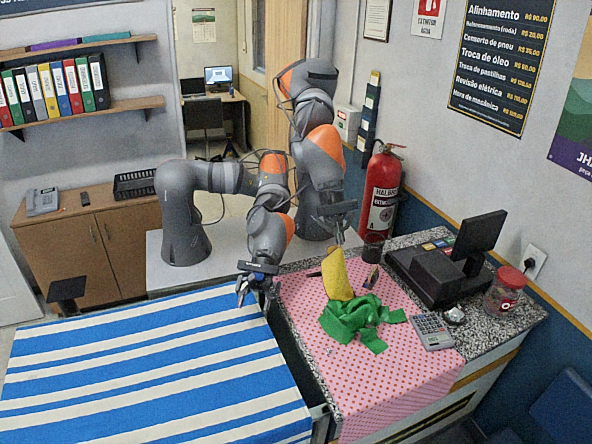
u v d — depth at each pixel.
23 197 1.944
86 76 1.594
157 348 0.985
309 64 1.233
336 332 1.041
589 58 0.831
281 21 2.545
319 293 1.210
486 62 1.193
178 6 3.906
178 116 2.112
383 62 1.782
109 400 0.828
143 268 2.192
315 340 1.040
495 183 1.289
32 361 0.894
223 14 4.165
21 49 1.398
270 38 2.866
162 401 0.844
